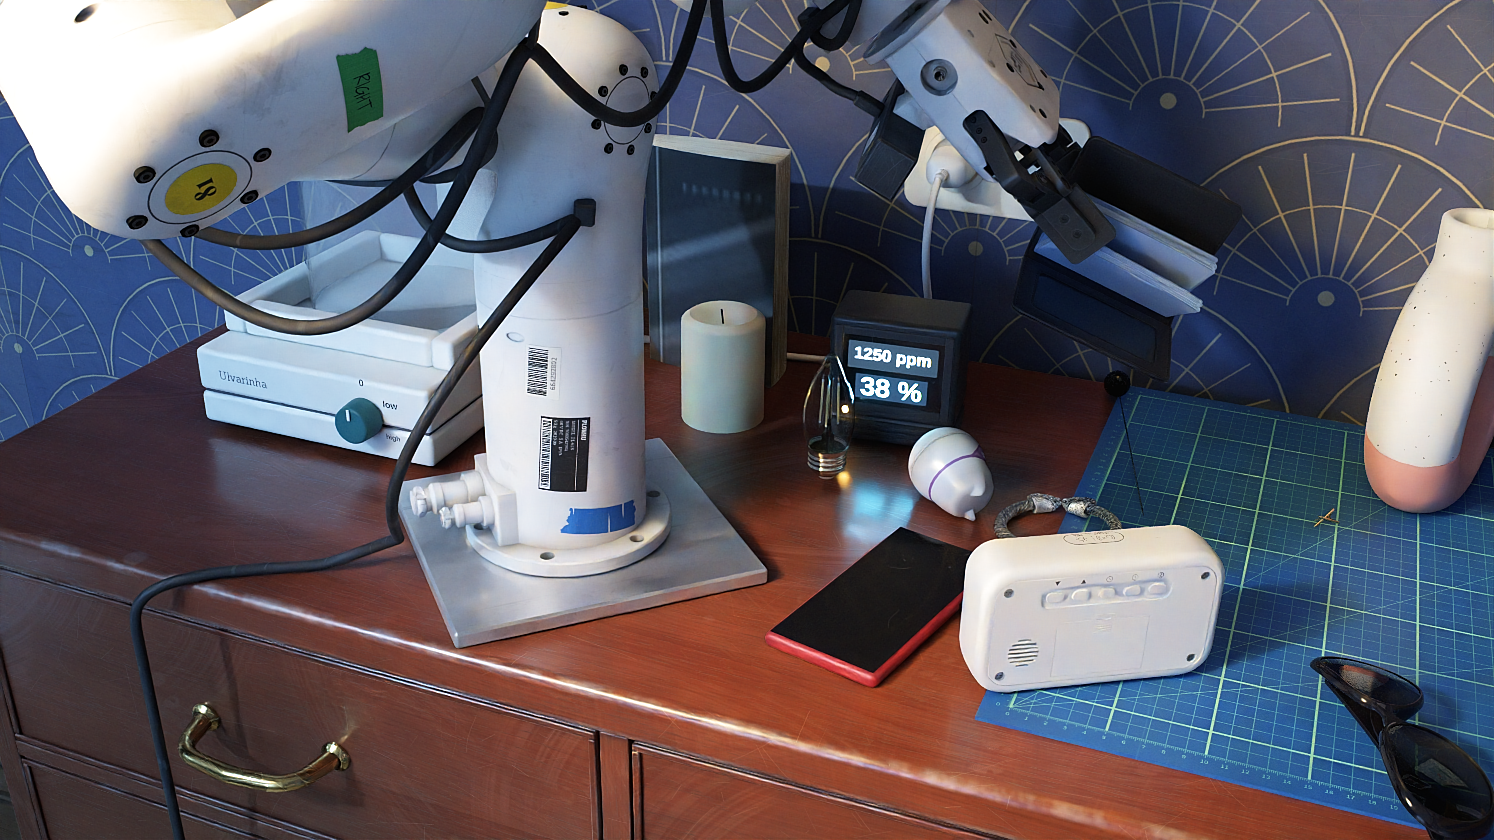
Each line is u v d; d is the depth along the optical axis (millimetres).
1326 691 782
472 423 1024
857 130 1164
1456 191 1019
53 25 484
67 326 1578
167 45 482
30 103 489
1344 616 848
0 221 1553
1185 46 1048
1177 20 1043
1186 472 1007
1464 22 975
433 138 689
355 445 1002
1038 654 765
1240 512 958
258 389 1015
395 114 545
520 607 829
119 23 482
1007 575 742
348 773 914
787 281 1124
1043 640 762
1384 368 909
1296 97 1034
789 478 995
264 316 636
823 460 979
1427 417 889
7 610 978
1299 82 1029
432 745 875
